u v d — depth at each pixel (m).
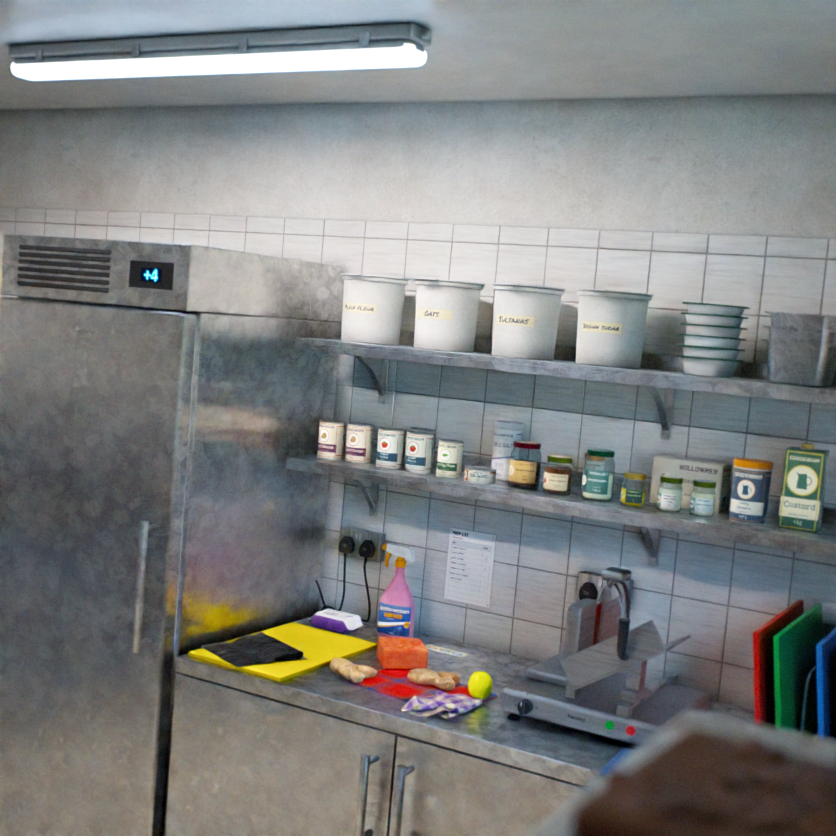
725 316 2.905
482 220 3.455
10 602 3.407
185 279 3.062
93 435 3.230
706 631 3.159
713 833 0.453
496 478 3.319
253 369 3.331
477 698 2.956
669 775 0.509
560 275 3.335
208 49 2.877
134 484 3.162
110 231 4.158
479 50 2.814
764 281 3.059
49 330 3.300
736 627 3.120
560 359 3.336
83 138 4.215
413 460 3.317
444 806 2.749
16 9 2.790
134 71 3.009
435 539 3.555
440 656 3.343
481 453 3.472
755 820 0.460
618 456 3.266
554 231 3.340
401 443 3.366
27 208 4.354
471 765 2.712
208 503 3.227
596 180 3.280
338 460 3.458
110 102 4.027
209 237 3.943
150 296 3.122
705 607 3.159
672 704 2.828
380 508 3.646
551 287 3.124
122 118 4.123
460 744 2.724
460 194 3.488
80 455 3.256
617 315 3.009
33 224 4.342
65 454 3.284
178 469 3.106
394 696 2.948
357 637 3.467
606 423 3.280
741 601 3.111
